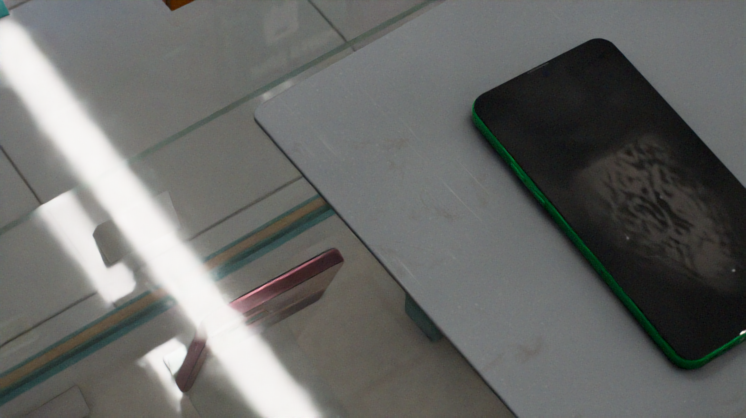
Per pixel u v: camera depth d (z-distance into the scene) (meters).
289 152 0.676
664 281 0.633
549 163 0.663
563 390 0.616
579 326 0.631
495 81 0.698
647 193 0.656
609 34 0.713
